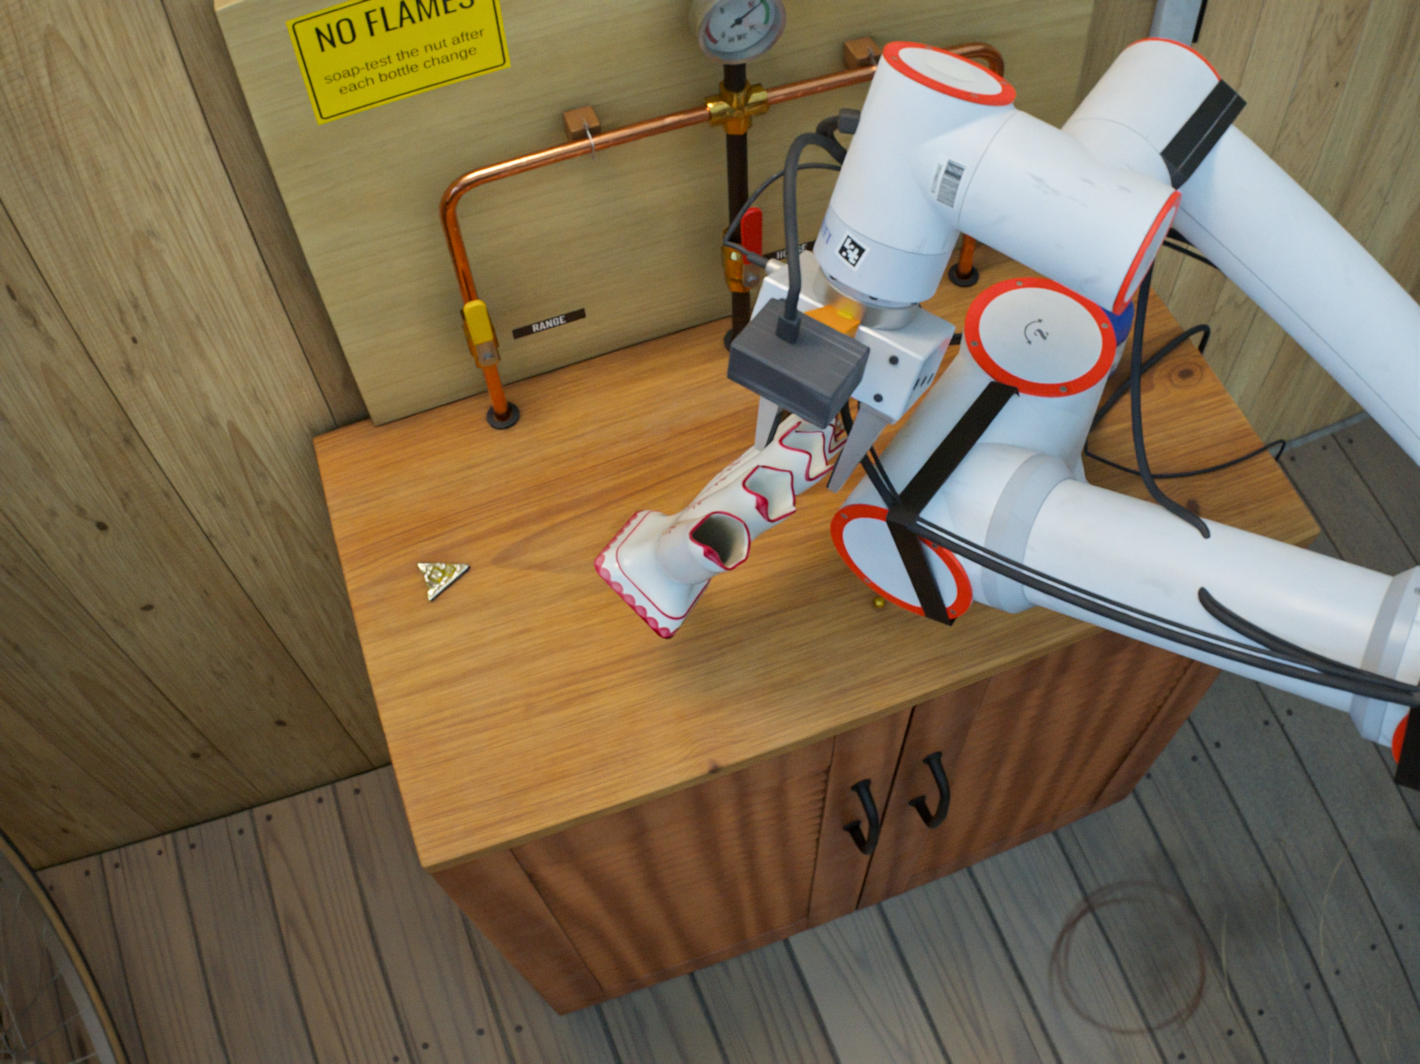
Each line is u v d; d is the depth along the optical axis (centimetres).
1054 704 121.3
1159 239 67.9
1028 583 77.3
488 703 103.7
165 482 117.8
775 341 71.1
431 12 84.6
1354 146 142.4
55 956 129.4
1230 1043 156.3
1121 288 65.5
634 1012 164.4
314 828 179.9
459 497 114.8
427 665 105.8
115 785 162.3
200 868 176.4
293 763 174.8
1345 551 198.0
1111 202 64.5
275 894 174.3
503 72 91.4
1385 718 68.0
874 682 103.5
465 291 103.4
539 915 117.8
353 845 178.4
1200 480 112.7
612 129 95.9
